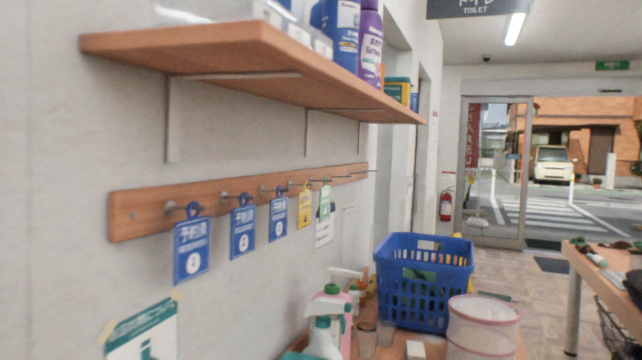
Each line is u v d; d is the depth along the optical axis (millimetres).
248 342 821
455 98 5996
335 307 879
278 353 959
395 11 2004
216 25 371
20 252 391
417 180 3710
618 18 3701
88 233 460
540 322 3403
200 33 377
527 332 3205
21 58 382
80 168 446
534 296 4010
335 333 952
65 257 435
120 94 490
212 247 687
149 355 560
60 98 420
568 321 2864
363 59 914
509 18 3735
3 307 380
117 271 502
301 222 894
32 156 396
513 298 3933
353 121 1430
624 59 5243
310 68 477
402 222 2656
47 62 405
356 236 1560
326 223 1222
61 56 418
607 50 4839
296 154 990
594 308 3766
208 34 374
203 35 376
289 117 940
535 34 4287
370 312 1359
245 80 593
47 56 405
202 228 564
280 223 795
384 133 2829
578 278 2820
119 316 508
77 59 435
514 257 5456
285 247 962
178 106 581
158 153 556
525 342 3035
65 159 429
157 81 546
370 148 1685
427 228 4144
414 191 3804
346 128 1357
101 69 463
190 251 542
